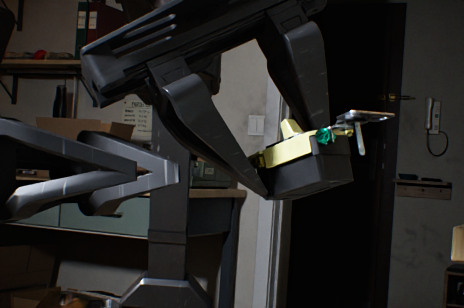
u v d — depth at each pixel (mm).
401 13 5194
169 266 871
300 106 460
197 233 2847
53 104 3356
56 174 509
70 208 2785
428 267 5067
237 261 3185
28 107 3627
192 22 462
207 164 2904
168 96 420
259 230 3139
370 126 5257
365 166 5258
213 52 466
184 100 417
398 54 5190
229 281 3112
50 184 417
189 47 438
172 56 431
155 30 447
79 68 3335
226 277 3114
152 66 428
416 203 5115
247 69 3206
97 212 491
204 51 464
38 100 3606
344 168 413
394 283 5148
